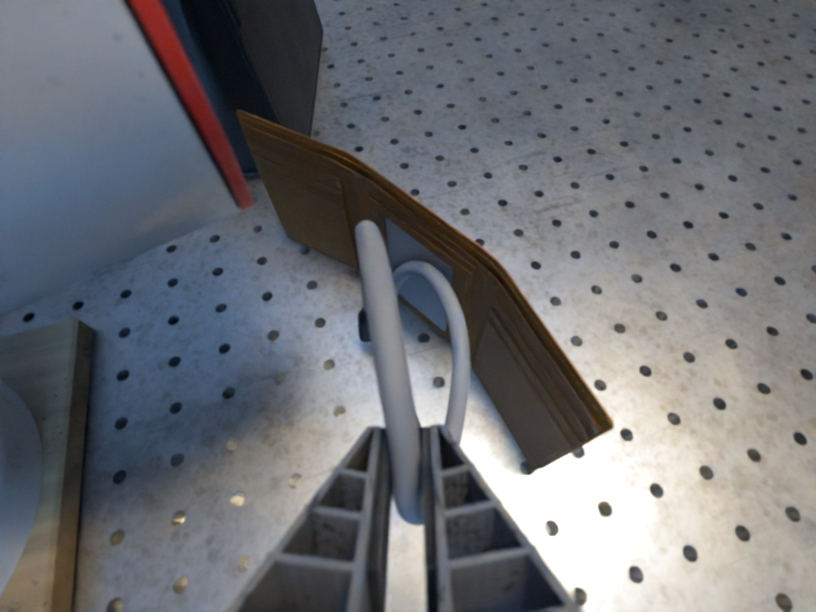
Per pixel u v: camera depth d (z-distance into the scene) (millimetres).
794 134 293
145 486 186
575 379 123
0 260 64
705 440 194
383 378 78
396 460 81
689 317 225
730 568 170
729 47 344
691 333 220
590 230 254
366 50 346
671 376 209
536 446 170
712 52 345
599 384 213
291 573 63
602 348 217
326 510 70
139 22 51
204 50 215
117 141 58
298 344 219
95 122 55
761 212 260
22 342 206
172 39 53
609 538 175
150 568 171
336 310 229
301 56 287
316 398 205
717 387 206
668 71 329
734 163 280
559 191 269
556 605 57
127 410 203
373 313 81
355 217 198
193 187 73
